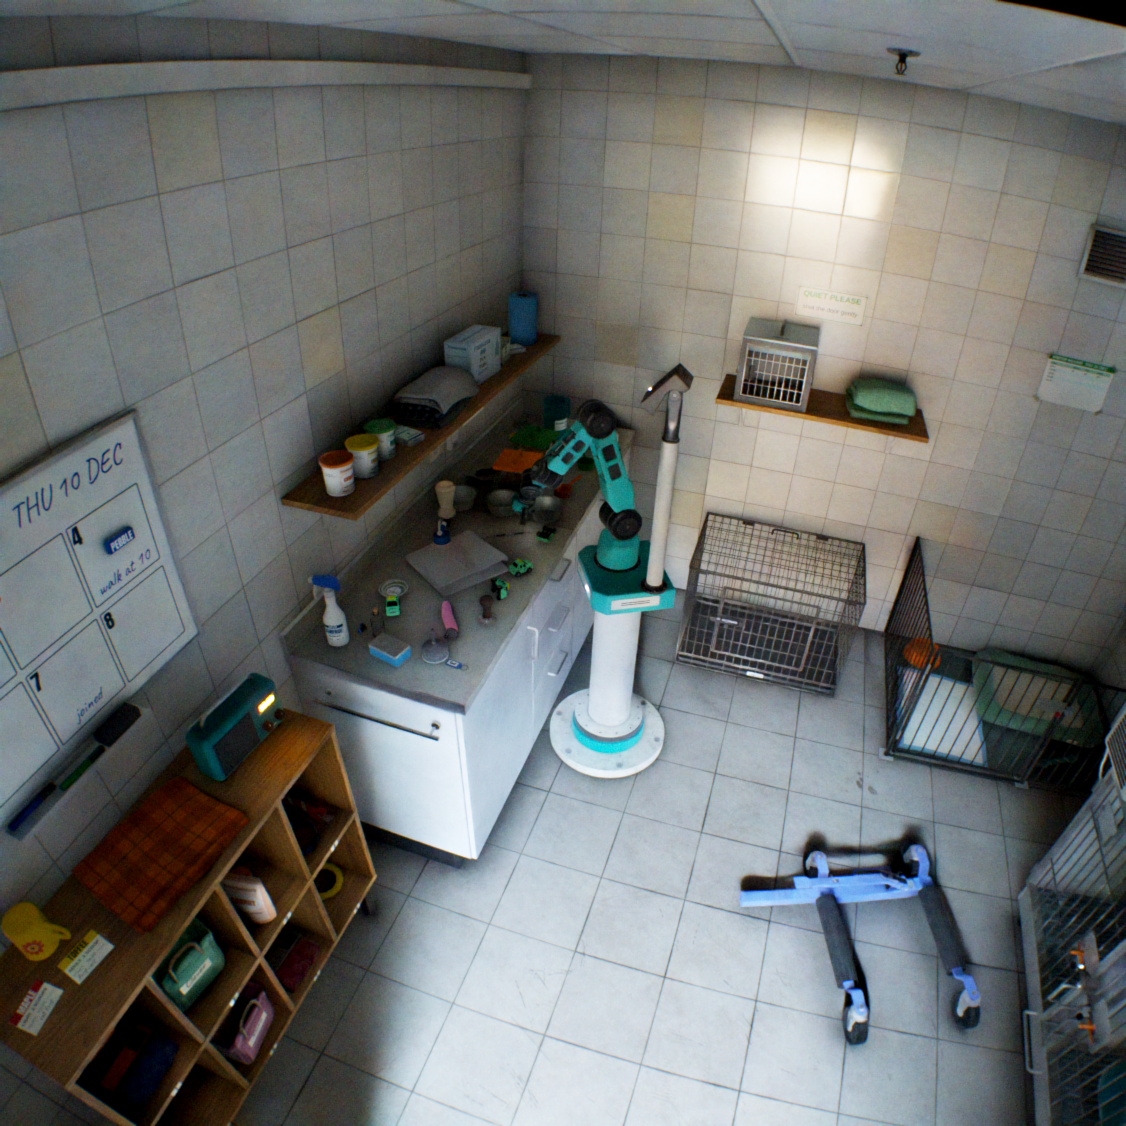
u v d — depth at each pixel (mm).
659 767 2940
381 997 2093
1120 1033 1706
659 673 3403
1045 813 2736
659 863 2565
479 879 2478
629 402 3447
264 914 1693
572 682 3331
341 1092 1833
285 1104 1783
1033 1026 1900
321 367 1983
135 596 1472
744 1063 1964
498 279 3003
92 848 1451
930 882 2391
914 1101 1840
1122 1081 1589
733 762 2972
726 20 1356
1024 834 2653
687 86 2599
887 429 2808
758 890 2476
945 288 2724
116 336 1286
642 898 2443
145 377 1386
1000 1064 1910
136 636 1494
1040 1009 1867
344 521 2286
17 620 1180
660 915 2390
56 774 1312
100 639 1392
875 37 1313
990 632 3507
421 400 2269
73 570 1293
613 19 1484
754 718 3183
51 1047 1077
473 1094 1865
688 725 3138
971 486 3140
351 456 1930
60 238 1100
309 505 1910
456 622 2249
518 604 2336
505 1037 2016
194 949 1475
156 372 1412
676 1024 2069
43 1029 1101
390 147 2011
